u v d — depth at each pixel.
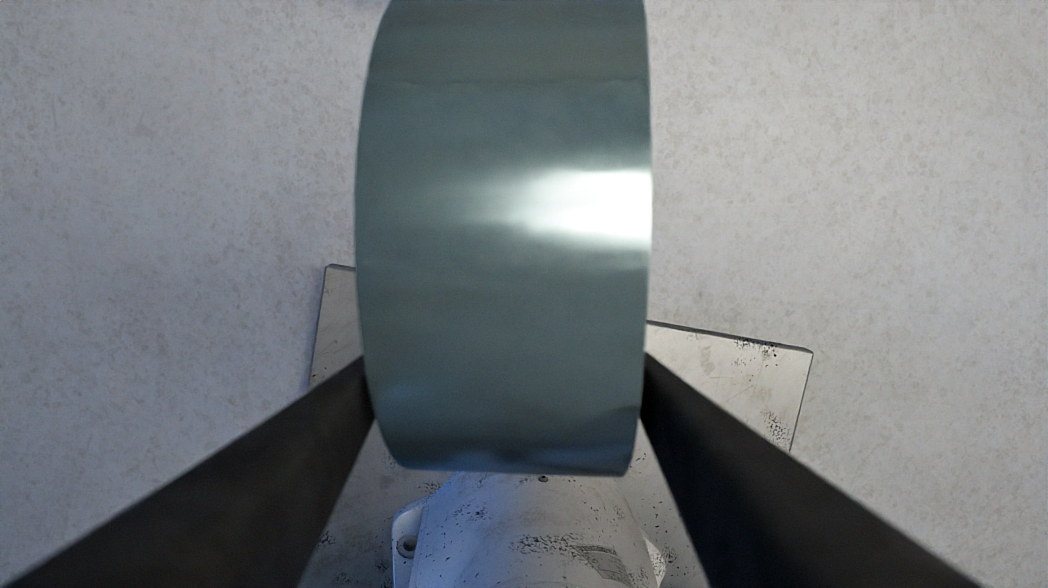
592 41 0.116
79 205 0.434
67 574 0.059
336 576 0.461
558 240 0.108
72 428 0.453
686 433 0.102
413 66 0.115
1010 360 0.477
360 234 0.110
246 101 0.429
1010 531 0.495
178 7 0.420
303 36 0.425
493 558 0.347
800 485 0.080
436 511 0.428
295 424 0.097
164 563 0.061
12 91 0.422
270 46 0.425
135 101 0.426
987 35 0.445
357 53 0.428
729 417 0.104
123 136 0.429
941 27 0.443
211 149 0.432
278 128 0.433
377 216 0.110
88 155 0.430
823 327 0.467
